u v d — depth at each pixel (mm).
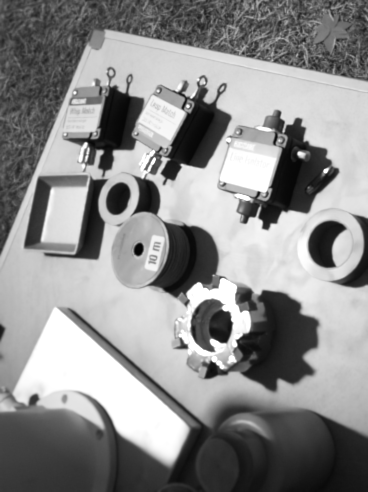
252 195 547
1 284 741
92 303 658
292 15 1540
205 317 538
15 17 2175
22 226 749
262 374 534
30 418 549
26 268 726
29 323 699
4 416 536
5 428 519
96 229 684
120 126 698
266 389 529
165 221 633
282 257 555
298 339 526
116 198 673
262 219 576
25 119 2001
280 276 551
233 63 645
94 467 565
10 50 2128
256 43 1587
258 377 536
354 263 498
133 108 705
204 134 640
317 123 573
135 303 628
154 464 547
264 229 572
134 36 736
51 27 2033
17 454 509
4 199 1944
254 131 564
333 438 488
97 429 577
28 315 703
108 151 707
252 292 533
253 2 1628
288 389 519
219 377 555
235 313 506
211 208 610
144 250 587
